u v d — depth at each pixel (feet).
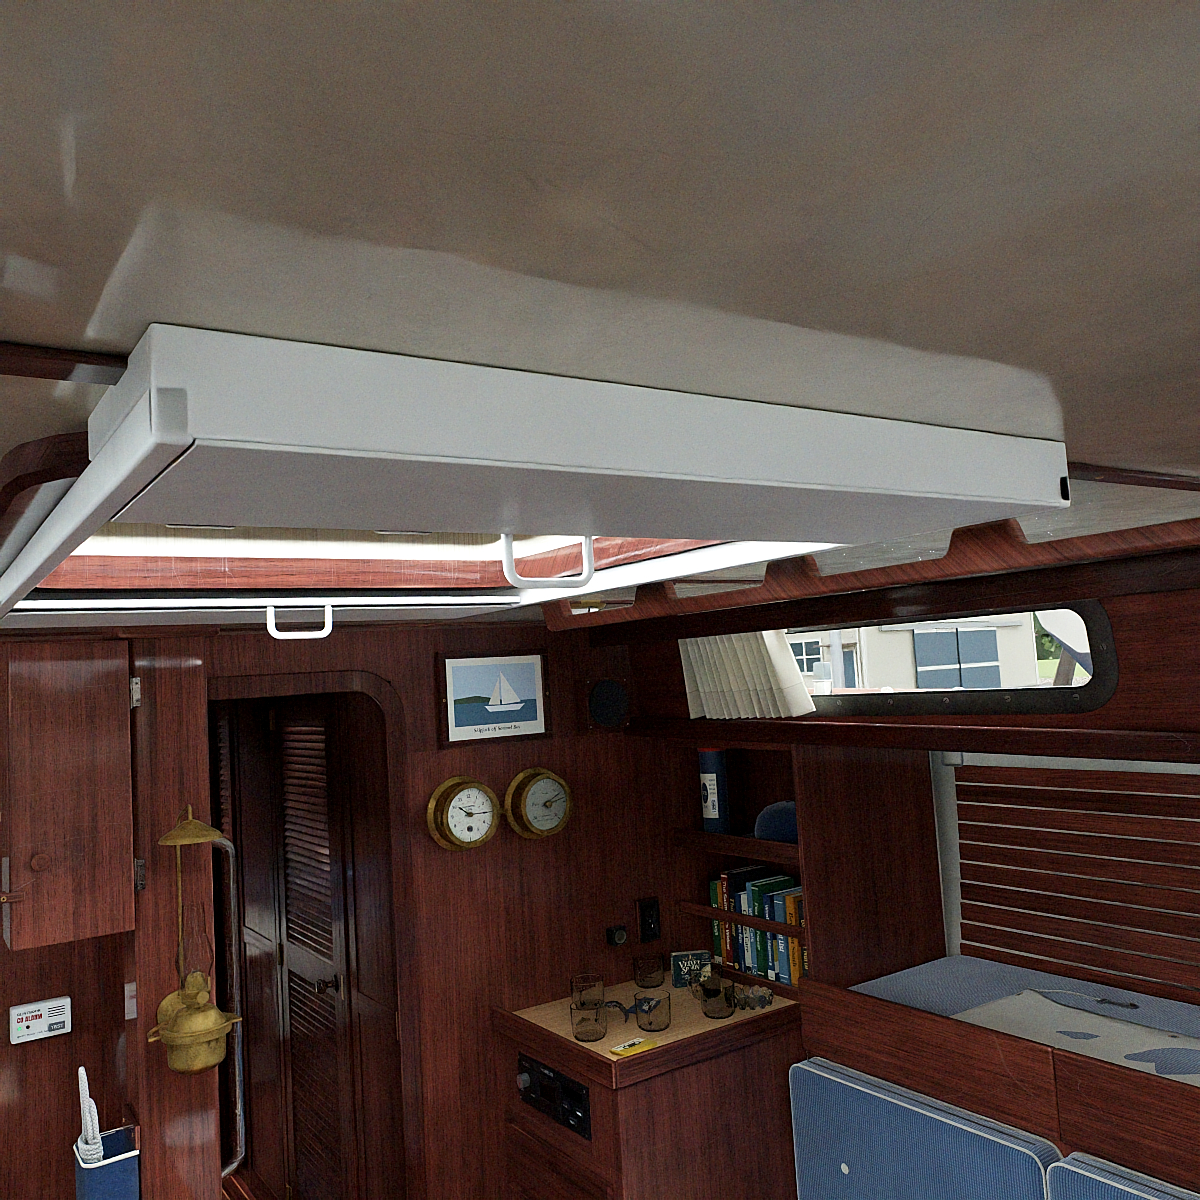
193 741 6.071
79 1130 7.236
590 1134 7.900
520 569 4.590
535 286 1.348
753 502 2.177
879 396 2.020
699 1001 9.142
